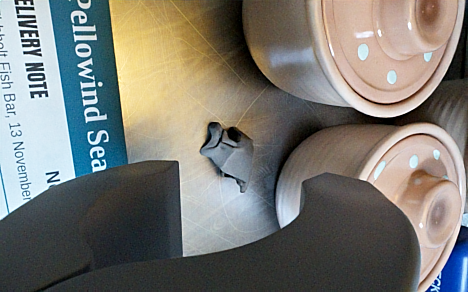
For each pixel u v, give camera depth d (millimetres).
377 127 225
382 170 203
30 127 179
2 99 171
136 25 197
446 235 219
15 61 171
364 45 179
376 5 178
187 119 221
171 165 127
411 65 200
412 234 75
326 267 62
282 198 244
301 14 167
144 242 111
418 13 175
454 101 272
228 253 66
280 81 214
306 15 163
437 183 208
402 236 73
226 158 223
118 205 96
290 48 183
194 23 214
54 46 178
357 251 67
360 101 179
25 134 178
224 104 232
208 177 235
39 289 57
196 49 217
